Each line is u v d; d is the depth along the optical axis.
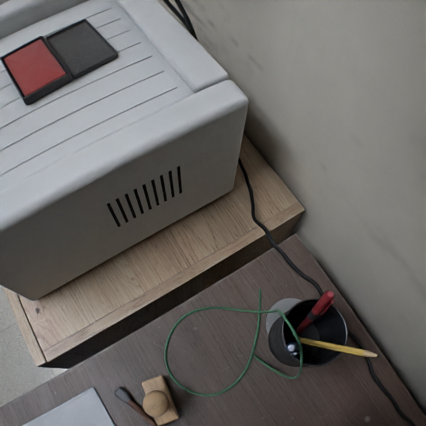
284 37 0.430
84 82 0.463
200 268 0.570
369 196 0.446
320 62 0.399
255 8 0.446
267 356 0.491
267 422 0.455
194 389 0.472
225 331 0.504
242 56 0.540
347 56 0.357
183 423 0.453
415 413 0.456
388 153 0.379
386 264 0.481
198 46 0.442
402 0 0.262
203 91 0.412
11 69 0.457
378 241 0.474
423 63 0.280
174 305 0.665
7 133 0.430
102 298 0.548
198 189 0.533
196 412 0.460
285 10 0.400
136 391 0.469
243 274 0.537
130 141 0.381
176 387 0.472
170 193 0.493
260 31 0.466
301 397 0.468
